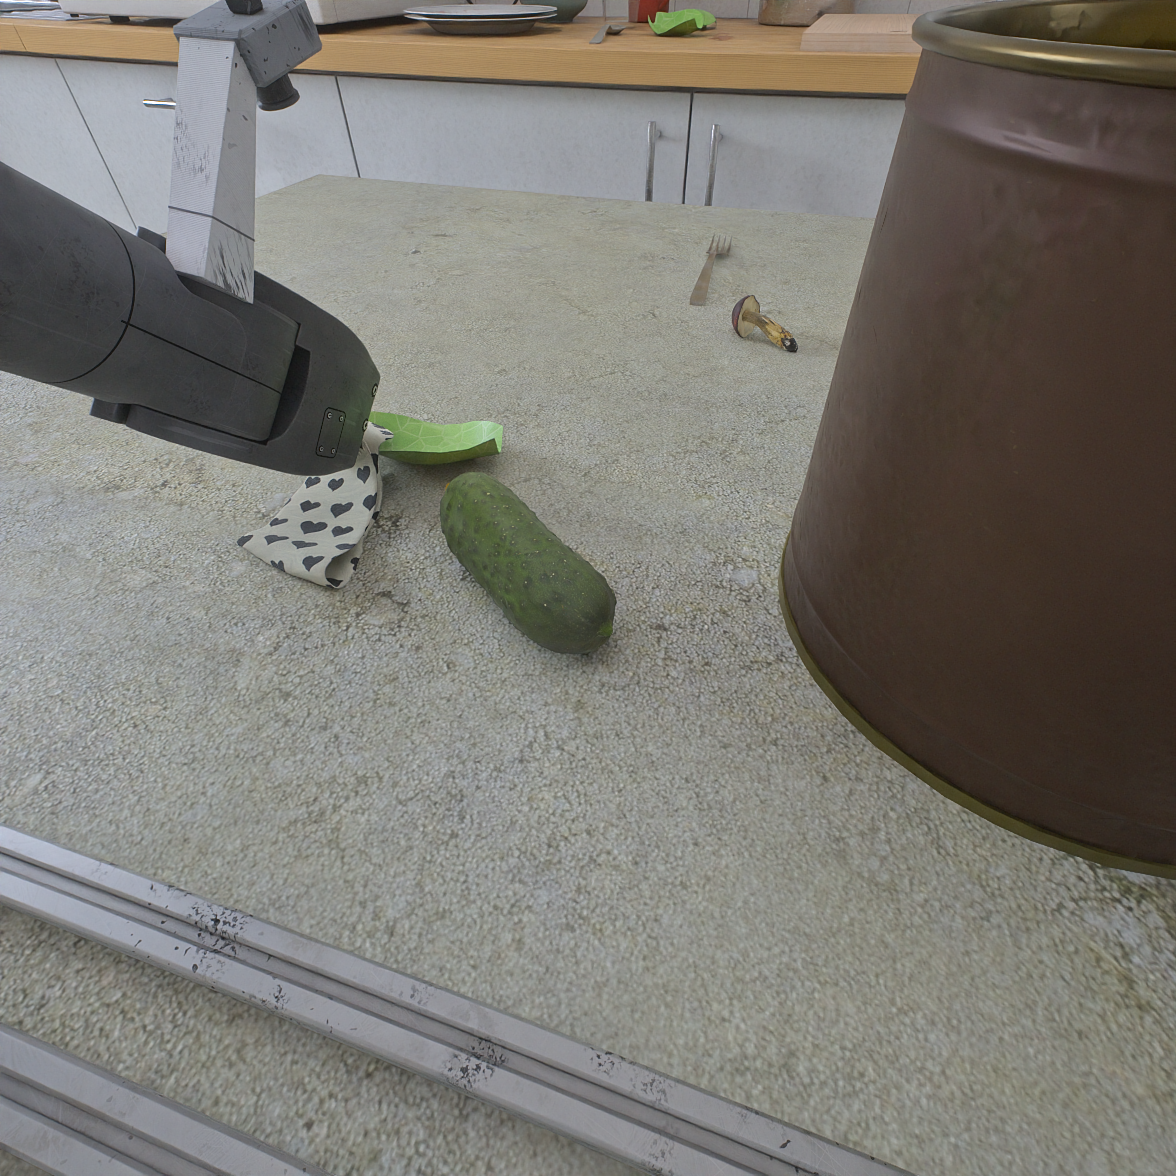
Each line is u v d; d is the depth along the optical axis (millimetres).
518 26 1070
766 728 284
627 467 431
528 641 321
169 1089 195
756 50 876
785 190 964
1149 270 142
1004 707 221
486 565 311
